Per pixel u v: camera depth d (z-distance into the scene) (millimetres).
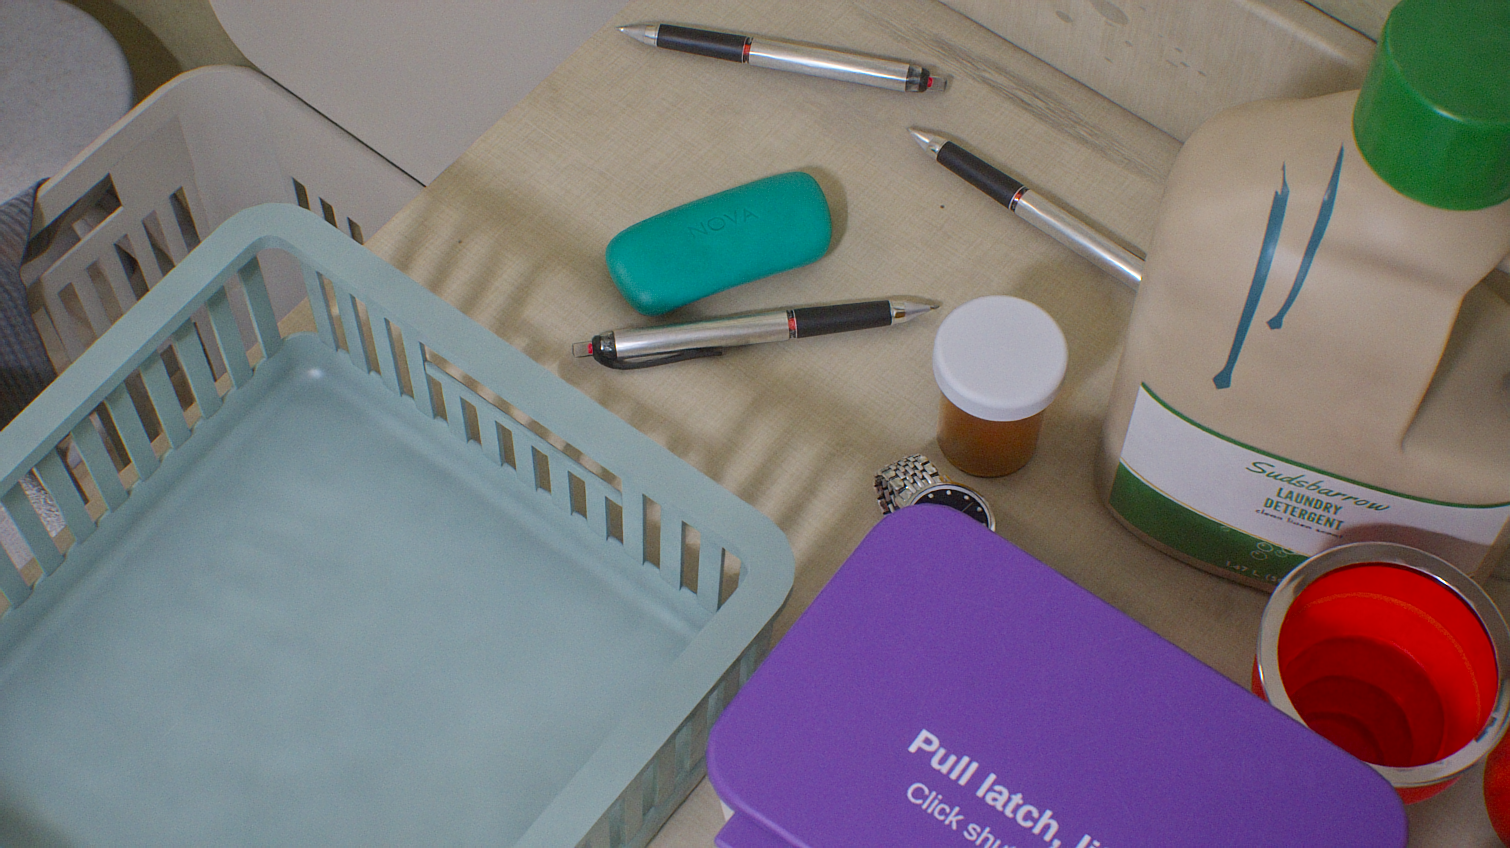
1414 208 649
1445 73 618
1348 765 657
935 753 661
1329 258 673
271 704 804
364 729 798
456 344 769
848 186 930
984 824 649
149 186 1465
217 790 786
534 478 817
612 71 964
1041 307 897
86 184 1411
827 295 901
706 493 737
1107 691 671
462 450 844
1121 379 785
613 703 804
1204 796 653
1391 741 777
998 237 916
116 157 1421
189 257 790
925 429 867
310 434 864
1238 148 697
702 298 888
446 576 831
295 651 815
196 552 837
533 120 950
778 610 716
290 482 853
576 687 807
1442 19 629
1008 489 853
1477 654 730
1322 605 752
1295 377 708
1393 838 644
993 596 688
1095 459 848
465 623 821
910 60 966
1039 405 806
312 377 877
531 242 916
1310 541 783
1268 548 797
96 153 1404
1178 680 673
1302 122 687
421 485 852
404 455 859
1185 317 717
